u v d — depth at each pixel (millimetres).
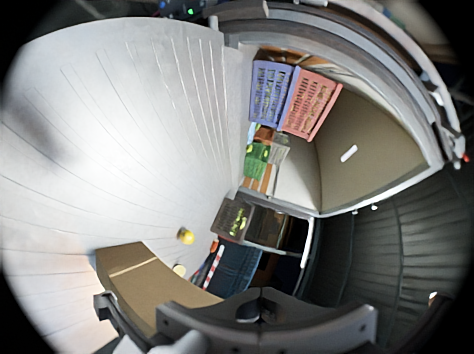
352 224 1501
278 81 438
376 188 472
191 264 543
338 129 1315
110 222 84
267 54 547
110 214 86
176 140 209
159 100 123
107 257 53
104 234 69
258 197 1594
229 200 878
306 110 517
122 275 51
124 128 87
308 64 478
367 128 613
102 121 50
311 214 1408
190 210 379
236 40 184
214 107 298
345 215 1917
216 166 507
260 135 1462
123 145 95
